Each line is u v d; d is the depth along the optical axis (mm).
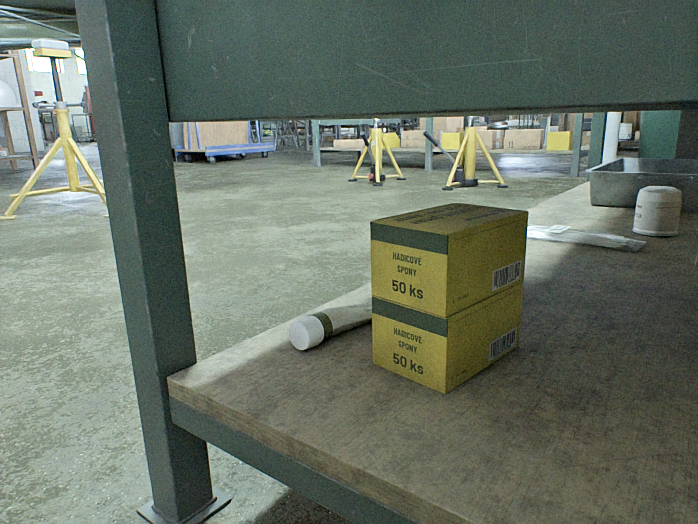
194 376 465
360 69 312
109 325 1037
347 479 346
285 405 413
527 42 250
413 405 407
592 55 235
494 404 406
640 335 525
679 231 984
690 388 421
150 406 481
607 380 438
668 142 3307
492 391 425
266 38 352
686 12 210
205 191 3132
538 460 338
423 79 288
